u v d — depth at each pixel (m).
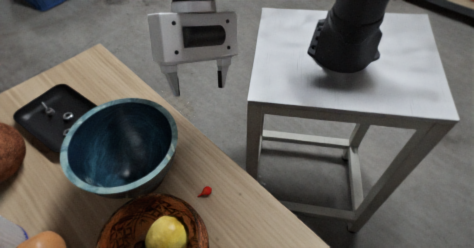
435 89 0.822
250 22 2.305
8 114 0.712
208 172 0.612
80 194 0.597
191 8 0.464
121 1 2.495
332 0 2.414
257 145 0.986
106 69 0.785
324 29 0.838
